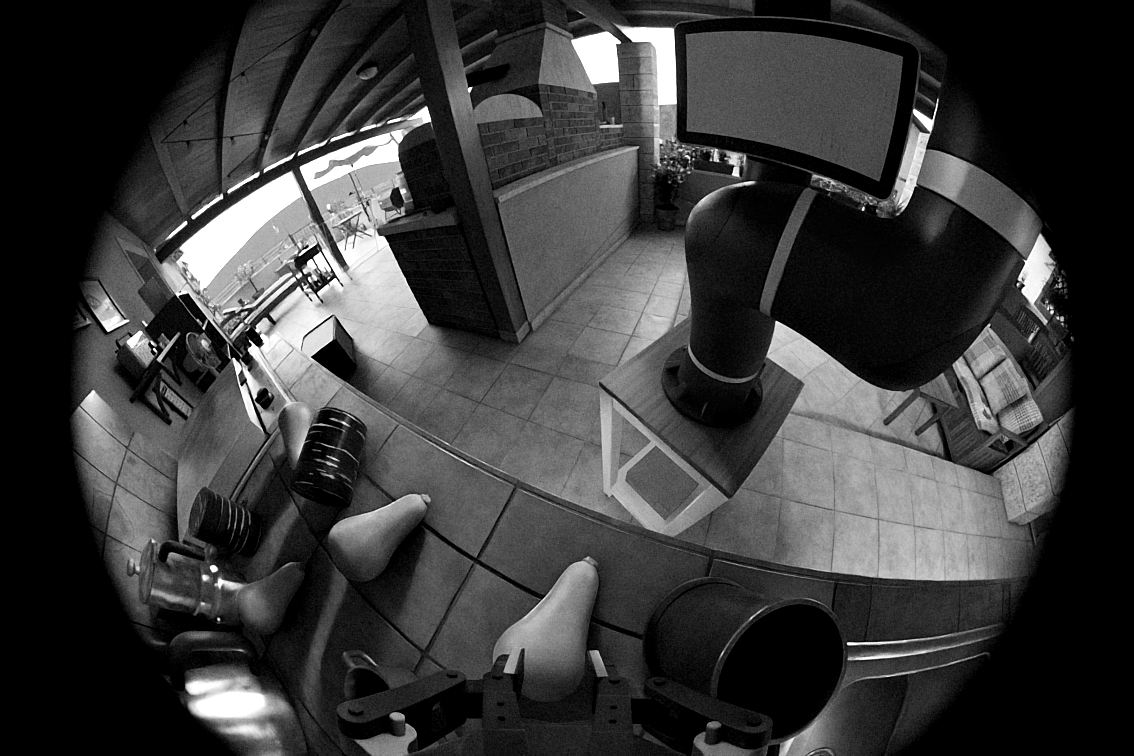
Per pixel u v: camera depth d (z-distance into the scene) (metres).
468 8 0.912
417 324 2.111
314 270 3.057
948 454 0.927
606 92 2.438
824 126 0.123
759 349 0.346
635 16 1.446
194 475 0.212
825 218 0.134
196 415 0.335
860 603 0.125
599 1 0.983
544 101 1.345
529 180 1.375
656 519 0.879
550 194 1.560
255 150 1.243
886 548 0.643
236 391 0.354
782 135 0.161
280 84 0.660
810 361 1.750
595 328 1.835
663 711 0.059
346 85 1.353
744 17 0.087
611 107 2.593
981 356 0.695
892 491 0.792
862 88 0.069
